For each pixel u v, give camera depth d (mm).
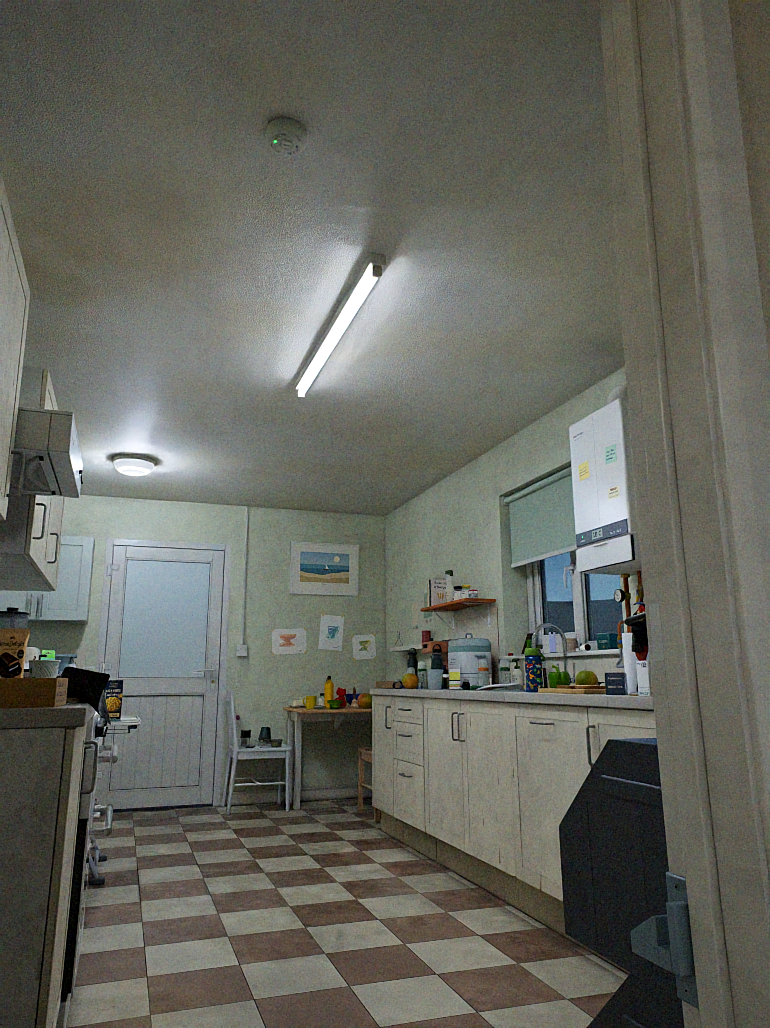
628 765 1010
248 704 6111
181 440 4686
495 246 2606
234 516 6405
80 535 5975
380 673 6523
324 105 1974
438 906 3250
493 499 4803
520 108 1987
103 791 5643
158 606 6066
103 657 5838
